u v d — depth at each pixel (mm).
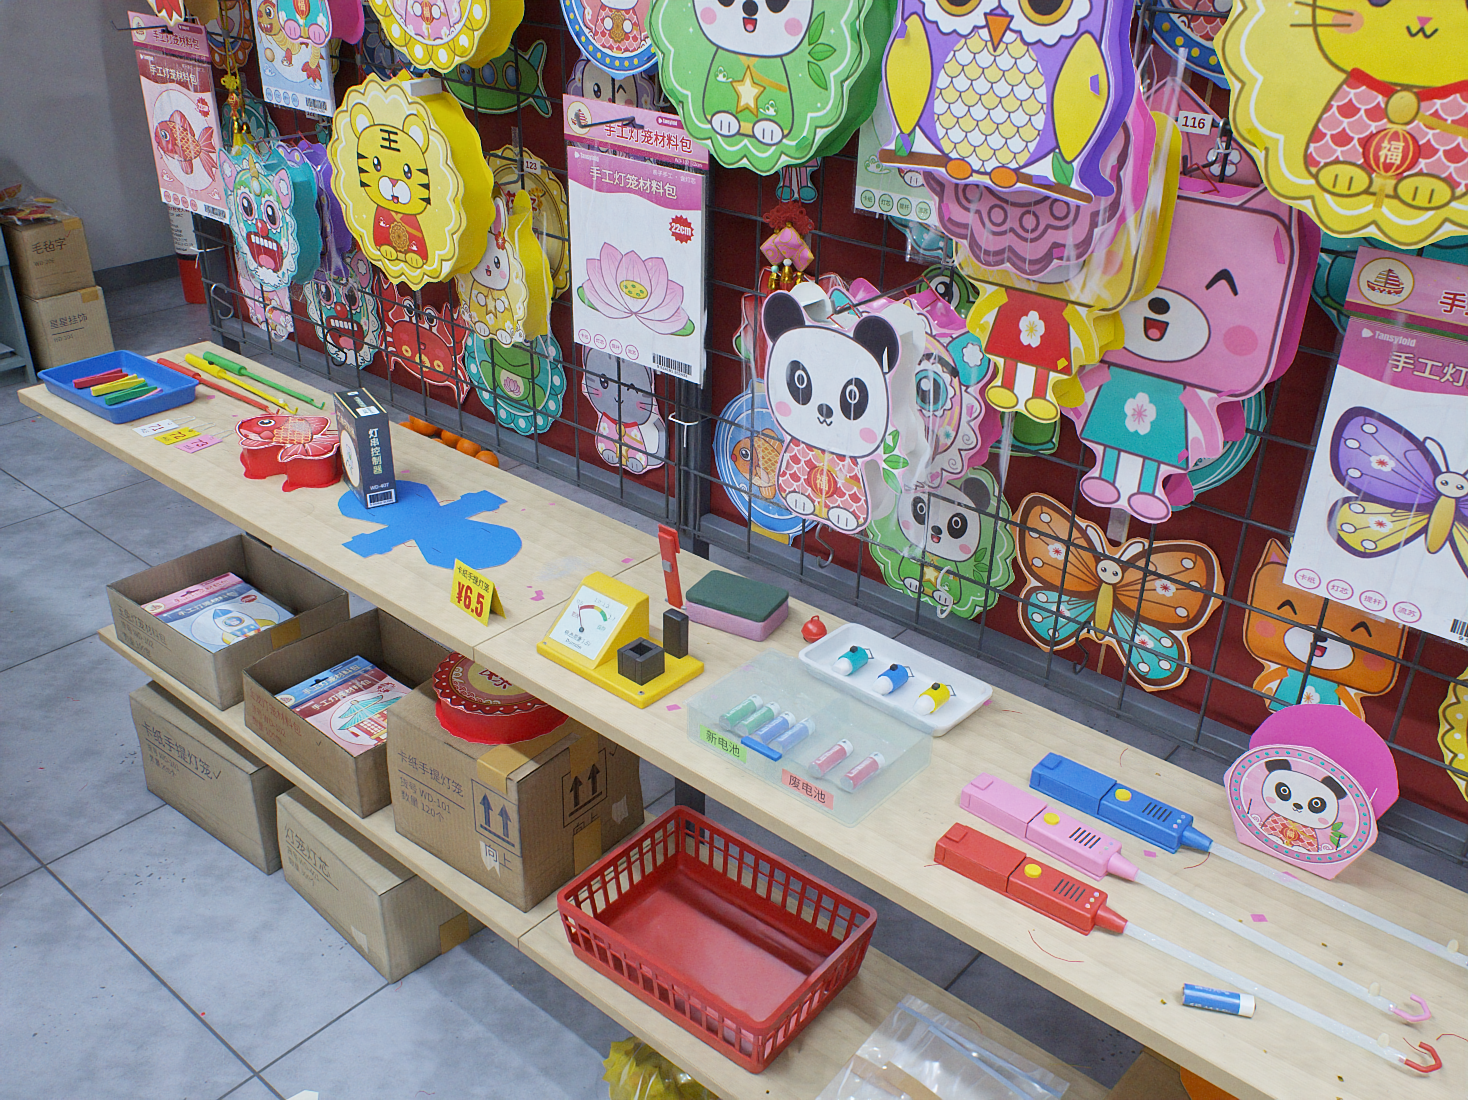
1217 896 1057
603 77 1427
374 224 1534
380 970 1905
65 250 3806
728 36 1118
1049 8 824
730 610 1372
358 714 1885
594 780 1635
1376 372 939
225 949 1949
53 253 3782
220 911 2017
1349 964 996
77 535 3060
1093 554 1234
